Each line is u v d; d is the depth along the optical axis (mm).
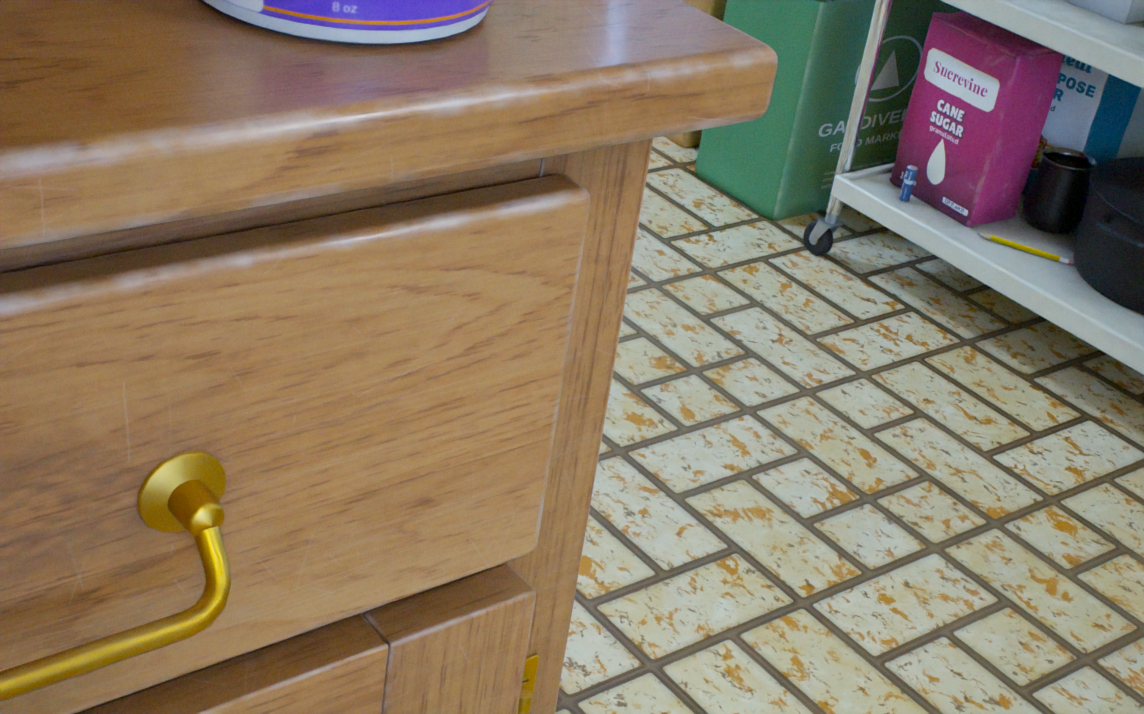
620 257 539
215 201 390
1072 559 1810
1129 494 1943
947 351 2193
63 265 408
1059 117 2266
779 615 1652
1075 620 1714
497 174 488
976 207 2203
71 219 369
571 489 582
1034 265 2140
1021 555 1803
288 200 405
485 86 429
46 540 431
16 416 407
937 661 1624
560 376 524
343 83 416
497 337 497
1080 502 1913
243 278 428
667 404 1977
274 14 432
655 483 1826
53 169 361
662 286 2245
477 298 484
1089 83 2223
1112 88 2222
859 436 1973
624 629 1600
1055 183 2197
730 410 1985
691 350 2100
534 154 446
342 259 445
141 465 437
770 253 2382
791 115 2396
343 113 403
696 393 2009
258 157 391
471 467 518
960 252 2146
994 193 2205
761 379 2060
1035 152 2213
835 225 2353
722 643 1602
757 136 2464
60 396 412
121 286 408
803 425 1978
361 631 536
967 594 1727
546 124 442
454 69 435
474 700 574
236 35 434
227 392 443
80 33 420
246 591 484
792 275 2329
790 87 2384
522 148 441
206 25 437
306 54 430
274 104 398
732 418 1969
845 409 2024
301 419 464
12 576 430
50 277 402
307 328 449
